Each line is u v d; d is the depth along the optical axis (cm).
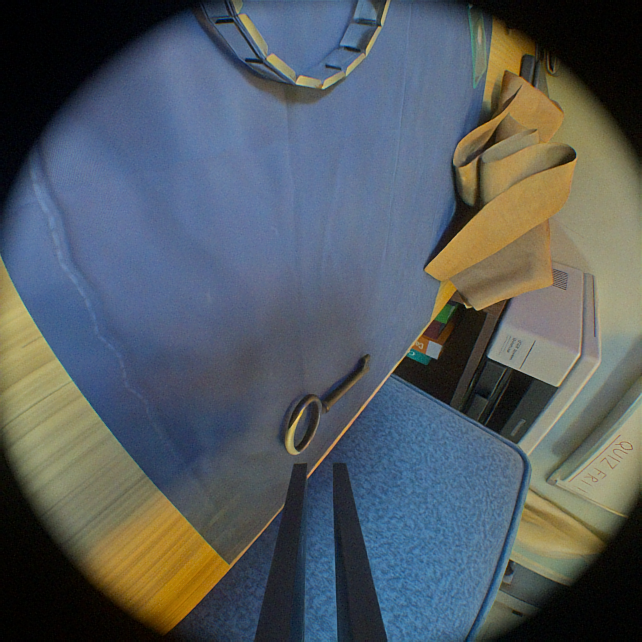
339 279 13.1
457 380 94.7
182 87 5.3
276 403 12.8
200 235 7.0
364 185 11.8
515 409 52.4
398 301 21.0
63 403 5.8
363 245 13.7
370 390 24.2
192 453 9.8
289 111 7.5
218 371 9.3
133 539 8.9
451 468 26.4
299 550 5.9
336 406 19.2
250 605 17.6
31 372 5.1
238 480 12.8
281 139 7.7
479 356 52.4
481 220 21.2
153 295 6.6
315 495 23.6
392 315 21.1
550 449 90.2
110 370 6.4
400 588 19.1
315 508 22.8
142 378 7.2
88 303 5.5
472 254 24.3
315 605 17.9
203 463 10.4
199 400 9.1
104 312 5.9
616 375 67.6
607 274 59.5
